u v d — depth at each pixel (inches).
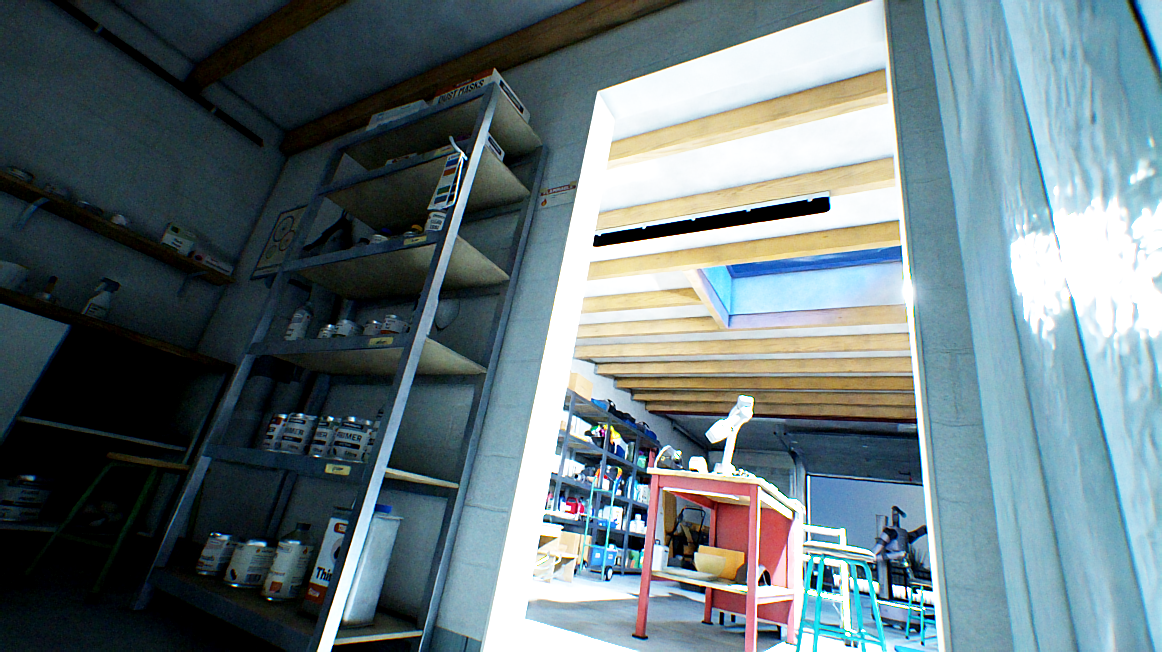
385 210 84.48
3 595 56.04
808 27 63.90
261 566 58.97
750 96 98.73
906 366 196.98
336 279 78.59
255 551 58.95
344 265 73.15
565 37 86.87
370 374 75.63
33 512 75.97
